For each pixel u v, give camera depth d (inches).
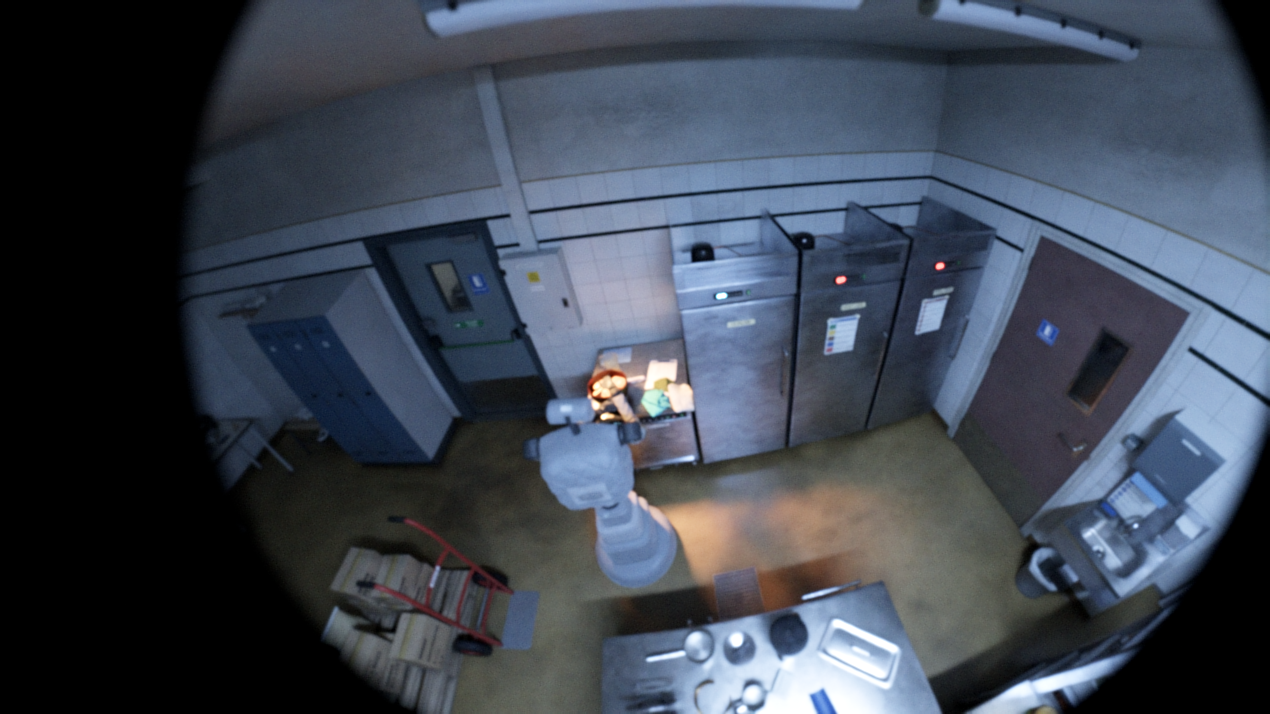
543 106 82.60
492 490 101.08
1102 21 35.97
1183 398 43.75
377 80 59.76
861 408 108.25
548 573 79.79
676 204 101.40
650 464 106.11
